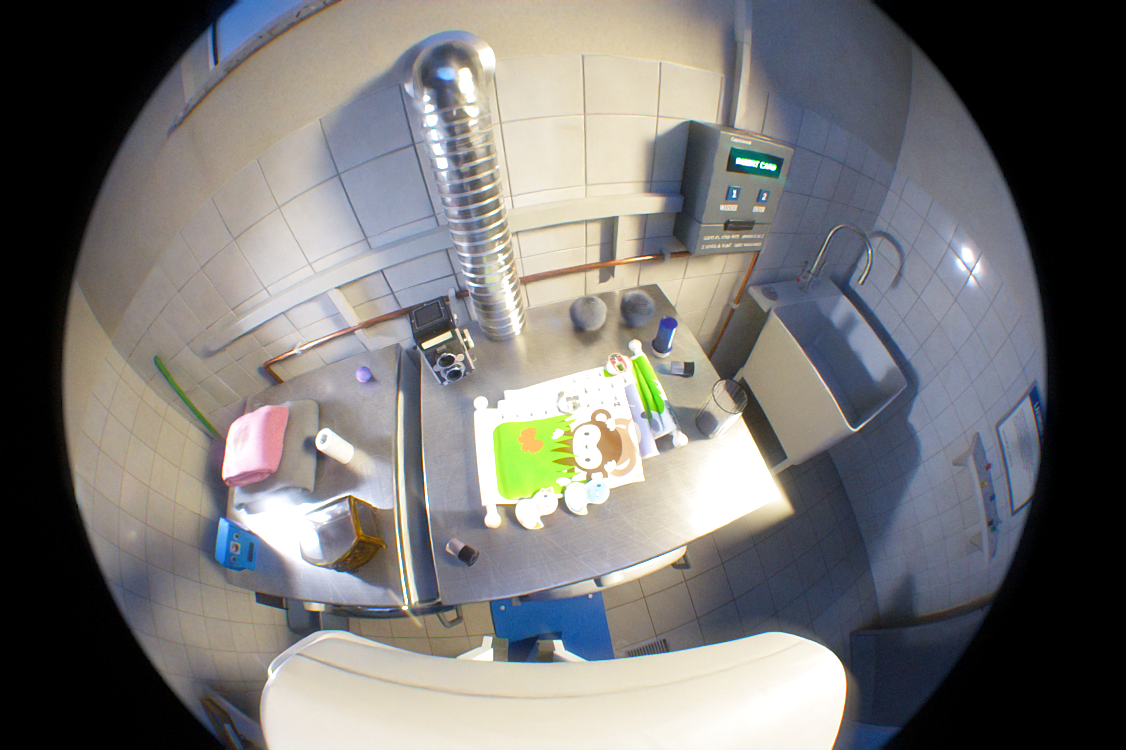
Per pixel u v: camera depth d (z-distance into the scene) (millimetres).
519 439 510
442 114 274
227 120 155
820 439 698
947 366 482
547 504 445
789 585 980
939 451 527
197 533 501
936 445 549
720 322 1049
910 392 722
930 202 347
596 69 341
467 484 482
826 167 517
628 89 379
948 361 474
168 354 402
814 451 735
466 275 521
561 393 558
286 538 408
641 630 999
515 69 323
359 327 633
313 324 609
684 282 837
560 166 498
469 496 470
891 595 617
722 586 1059
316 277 493
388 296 631
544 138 445
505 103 373
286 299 492
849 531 1041
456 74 234
